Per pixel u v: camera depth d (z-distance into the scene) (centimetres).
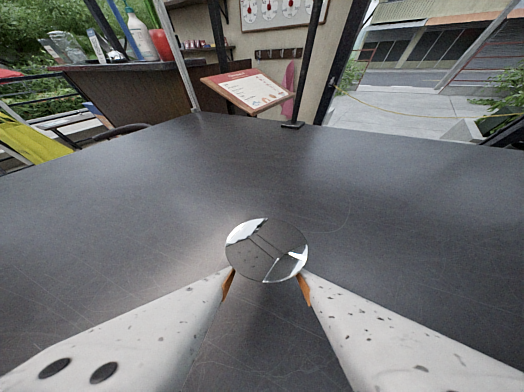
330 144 39.3
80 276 18.6
